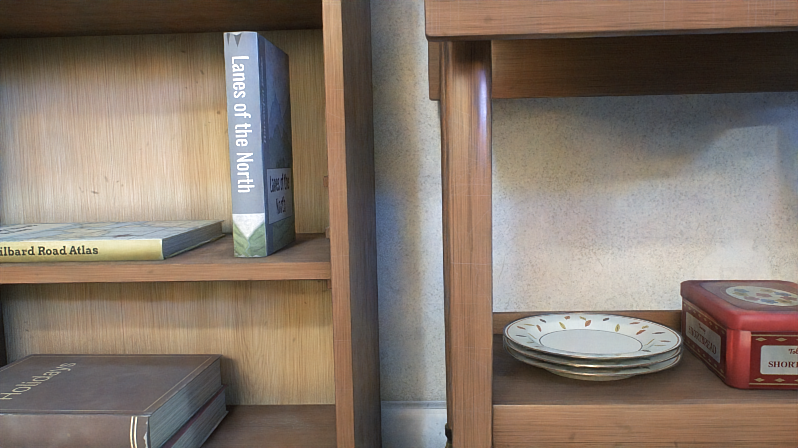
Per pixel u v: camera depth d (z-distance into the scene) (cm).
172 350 92.2
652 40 80.6
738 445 49.2
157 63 88.1
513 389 60.0
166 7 72.9
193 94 88.3
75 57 88.5
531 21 40.2
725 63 80.5
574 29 40.2
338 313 61.4
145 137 89.2
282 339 91.4
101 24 80.9
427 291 92.0
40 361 86.2
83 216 90.7
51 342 92.9
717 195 88.9
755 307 60.1
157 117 88.9
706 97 87.6
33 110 89.5
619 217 89.8
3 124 89.9
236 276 63.7
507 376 63.6
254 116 65.6
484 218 47.2
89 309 92.1
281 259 65.3
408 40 88.5
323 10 58.6
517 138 89.3
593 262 90.6
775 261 89.5
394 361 93.3
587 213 89.9
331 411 89.3
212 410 83.9
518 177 89.8
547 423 49.7
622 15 40.0
